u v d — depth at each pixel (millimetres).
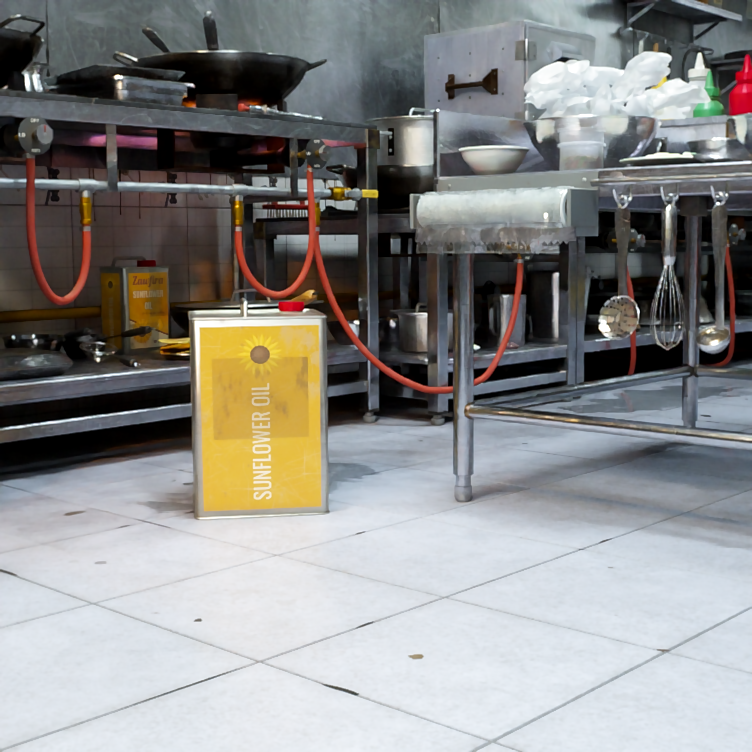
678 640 1419
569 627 1473
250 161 3014
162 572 1735
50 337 2909
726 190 1709
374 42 3918
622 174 1870
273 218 3451
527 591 1627
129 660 1366
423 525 2014
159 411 2649
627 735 1145
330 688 1277
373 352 3143
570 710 1209
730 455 2639
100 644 1422
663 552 1823
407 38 4037
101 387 2534
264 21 3563
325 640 1432
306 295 2899
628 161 1906
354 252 3925
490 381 3270
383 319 3674
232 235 3413
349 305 3926
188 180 3402
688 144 2079
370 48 3907
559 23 4685
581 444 2802
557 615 1520
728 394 3685
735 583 1652
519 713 1204
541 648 1397
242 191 2787
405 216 3108
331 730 1165
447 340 3097
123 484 2376
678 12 5256
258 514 2081
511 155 2074
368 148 3074
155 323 3046
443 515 2086
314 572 1730
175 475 2466
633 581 1668
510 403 2267
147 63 2937
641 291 4867
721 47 5685
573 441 2845
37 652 1393
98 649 1404
